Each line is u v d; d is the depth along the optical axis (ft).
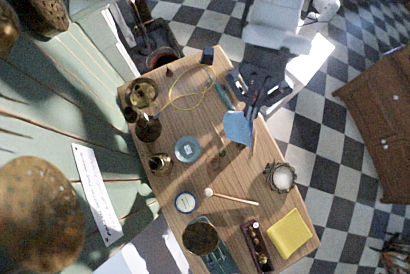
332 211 4.469
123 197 1.292
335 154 4.847
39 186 0.478
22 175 0.421
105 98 1.795
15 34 0.478
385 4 6.896
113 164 1.383
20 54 0.637
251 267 1.883
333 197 4.561
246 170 2.150
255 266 1.886
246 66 0.930
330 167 4.759
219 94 2.295
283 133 4.967
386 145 3.819
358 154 4.852
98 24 1.736
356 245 4.199
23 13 0.626
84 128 1.134
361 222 4.363
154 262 2.143
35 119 0.664
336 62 5.603
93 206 0.860
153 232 2.682
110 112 1.799
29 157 0.476
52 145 0.736
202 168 2.150
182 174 2.131
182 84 2.384
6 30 0.426
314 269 4.083
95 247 0.707
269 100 1.047
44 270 0.340
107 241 0.814
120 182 1.364
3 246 0.265
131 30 5.740
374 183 4.637
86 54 1.618
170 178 2.118
